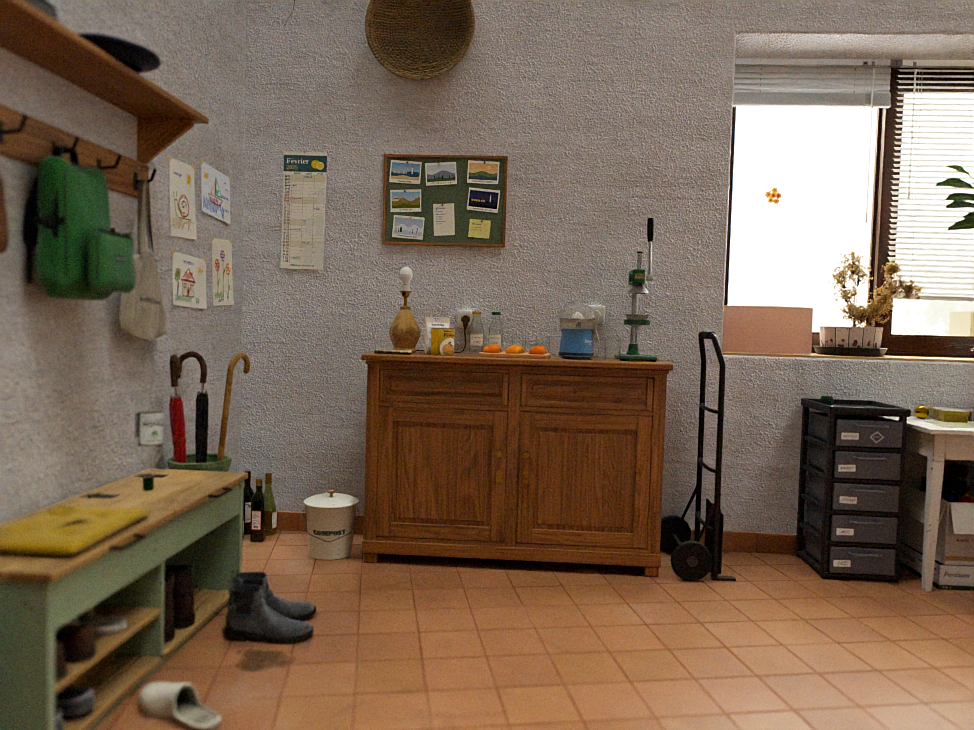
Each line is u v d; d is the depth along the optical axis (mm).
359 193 3550
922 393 3428
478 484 3138
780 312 3488
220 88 3289
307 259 3572
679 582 3054
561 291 3510
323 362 3596
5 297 1993
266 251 3590
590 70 3458
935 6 3351
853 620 2702
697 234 3460
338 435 3607
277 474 3635
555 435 3109
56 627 1659
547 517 3126
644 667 2277
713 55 3420
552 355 3526
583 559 3115
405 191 3522
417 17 3494
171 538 2184
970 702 2119
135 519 1992
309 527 3222
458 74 3496
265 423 3627
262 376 3618
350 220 3558
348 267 3569
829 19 3382
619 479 3100
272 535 3546
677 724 1954
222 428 2839
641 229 3475
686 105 3438
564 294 3510
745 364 3472
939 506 3010
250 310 3608
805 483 3427
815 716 2016
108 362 2487
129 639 2174
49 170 2017
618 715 1991
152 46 2703
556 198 3493
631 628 2571
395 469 3165
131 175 2555
